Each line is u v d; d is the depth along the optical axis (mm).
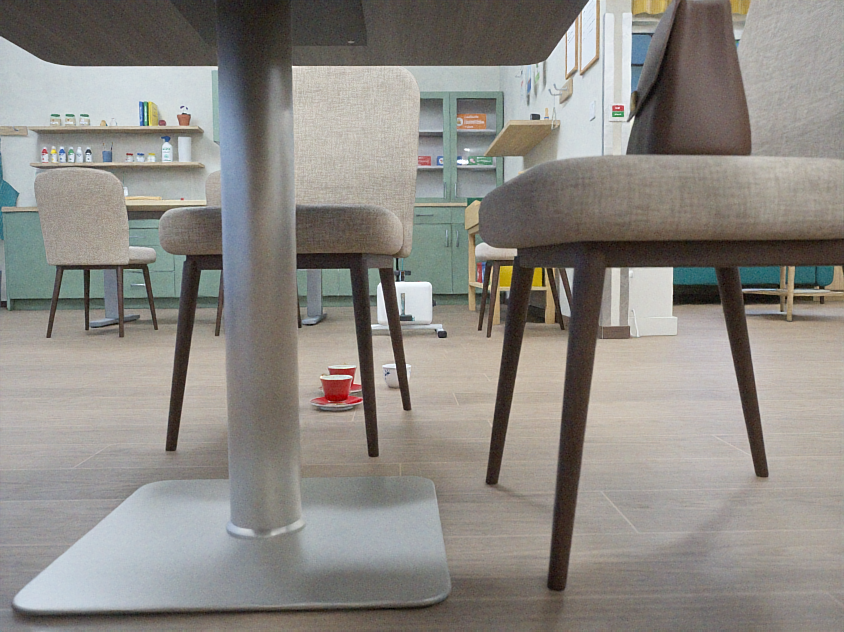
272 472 943
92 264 3865
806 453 1388
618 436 1539
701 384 2190
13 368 2679
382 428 1635
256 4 900
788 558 897
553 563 814
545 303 4511
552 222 796
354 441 1515
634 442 1486
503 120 6771
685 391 2072
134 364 2760
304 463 1349
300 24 1129
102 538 953
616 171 766
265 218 920
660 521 1029
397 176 1722
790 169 800
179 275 6451
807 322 4414
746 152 857
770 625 731
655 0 6922
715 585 823
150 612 761
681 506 1092
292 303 954
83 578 830
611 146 3495
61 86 6889
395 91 1767
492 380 2301
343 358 2885
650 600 788
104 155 6798
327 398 1861
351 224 1349
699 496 1138
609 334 3547
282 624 742
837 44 973
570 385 818
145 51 1284
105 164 6736
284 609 765
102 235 3835
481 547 940
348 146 1776
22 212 6374
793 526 1005
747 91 1155
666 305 3695
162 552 904
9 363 2822
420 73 6974
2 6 1058
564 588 814
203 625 742
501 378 1182
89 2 1045
